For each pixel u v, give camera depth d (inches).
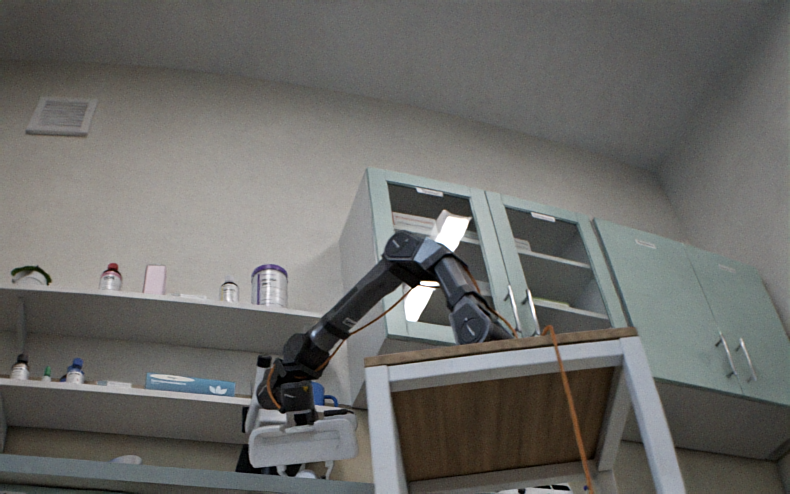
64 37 105.65
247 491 53.58
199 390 77.18
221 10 105.18
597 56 113.86
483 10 106.76
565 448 45.19
